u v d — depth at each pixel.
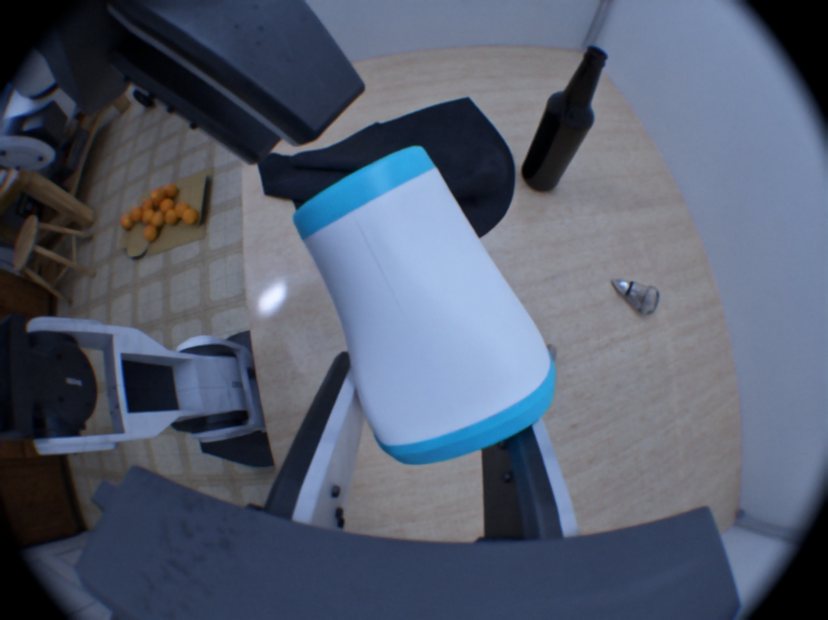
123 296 1.323
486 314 0.067
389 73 0.607
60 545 0.705
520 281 0.502
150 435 0.355
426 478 0.448
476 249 0.073
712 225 0.461
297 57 0.052
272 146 0.086
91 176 1.550
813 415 0.219
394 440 0.072
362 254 0.064
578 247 0.510
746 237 0.375
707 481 0.406
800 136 0.173
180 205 1.307
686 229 0.511
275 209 0.545
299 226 0.070
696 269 0.493
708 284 0.486
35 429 0.198
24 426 0.158
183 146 1.498
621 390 0.459
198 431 0.523
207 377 0.523
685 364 0.459
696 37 0.286
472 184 0.486
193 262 1.333
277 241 0.532
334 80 0.059
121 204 1.452
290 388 0.482
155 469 1.141
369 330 0.070
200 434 0.521
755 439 0.372
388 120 0.576
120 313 1.305
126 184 1.483
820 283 0.210
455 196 0.497
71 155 1.247
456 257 0.068
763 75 0.189
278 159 0.562
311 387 0.482
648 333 0.475
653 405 0.450
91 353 1.269
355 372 0.077
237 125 0.076
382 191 0.062
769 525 0.259
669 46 0.366
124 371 0.378
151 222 1.324
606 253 0.506
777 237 0.296
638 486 0.422
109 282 1.347
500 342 0.066
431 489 0.445
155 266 1.344
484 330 0.066
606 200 0.527
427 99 0.585
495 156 0.526
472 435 0.066
